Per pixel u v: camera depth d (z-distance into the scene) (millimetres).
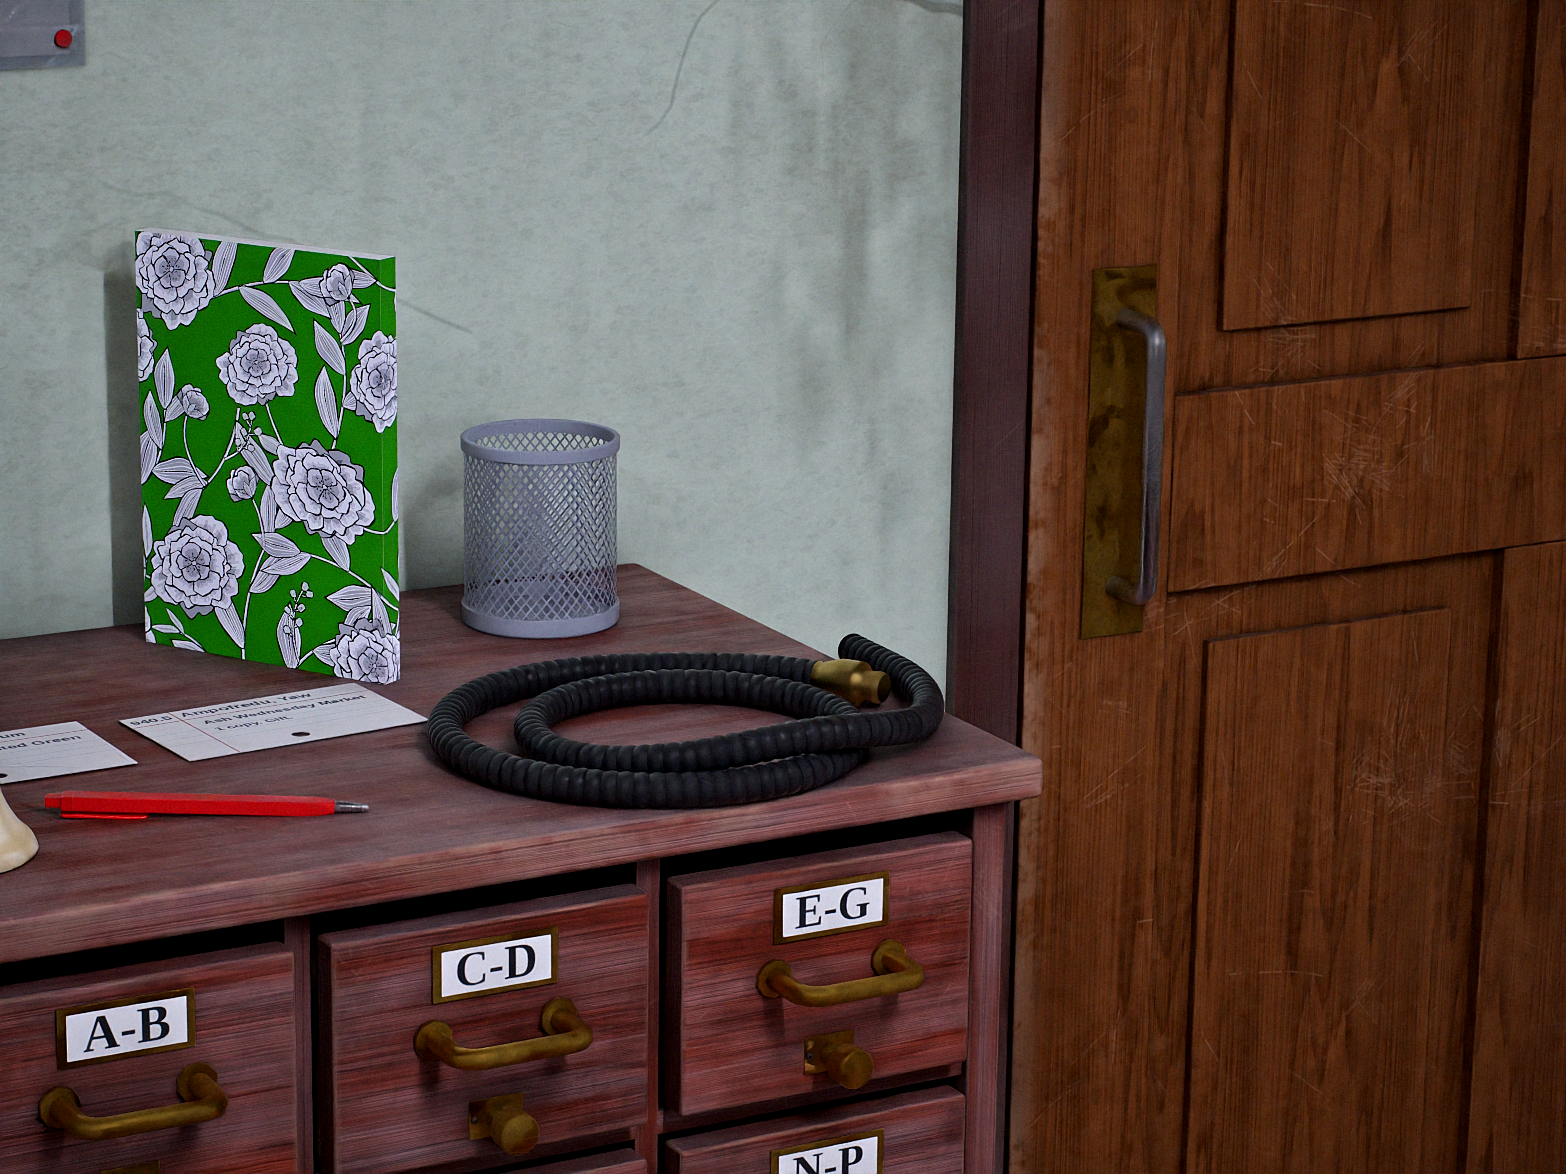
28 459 2006
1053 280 2278
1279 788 2451
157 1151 1663
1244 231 2341
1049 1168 2425
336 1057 1695
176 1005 1650
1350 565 2433
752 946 1787
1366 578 2456
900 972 1790
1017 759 1840
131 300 2014
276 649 1974
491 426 2070
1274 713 2436
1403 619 2469
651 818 1748
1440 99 2391
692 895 1765
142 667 1969
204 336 1954
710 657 1943
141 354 1977
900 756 1842
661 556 2201
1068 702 2352
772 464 2223
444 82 2071
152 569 2003
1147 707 2381
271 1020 1675
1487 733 2528
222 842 1704
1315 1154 2534
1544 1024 2602
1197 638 2402
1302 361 2393
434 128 2075
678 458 2192
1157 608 2368
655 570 2201
